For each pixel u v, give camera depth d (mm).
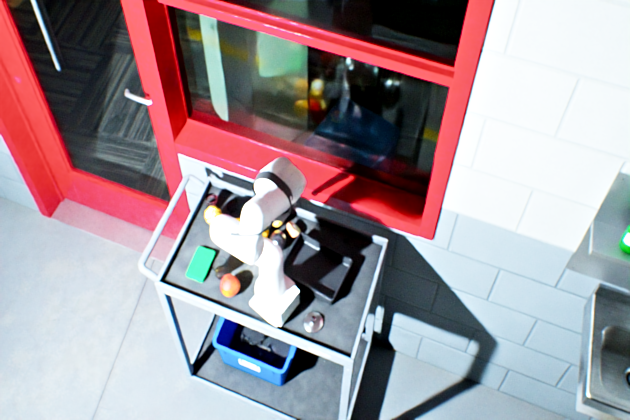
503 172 1898
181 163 2522
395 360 2912
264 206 1671
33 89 2775
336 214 2367
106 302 3065
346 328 2063
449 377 2870
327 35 1915
